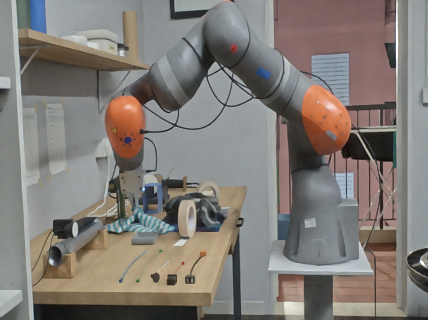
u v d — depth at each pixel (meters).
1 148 1.006
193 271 1.233
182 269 1.251
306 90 1.497
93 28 2.229
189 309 1.132
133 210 1.702
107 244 1.479
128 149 1.488
